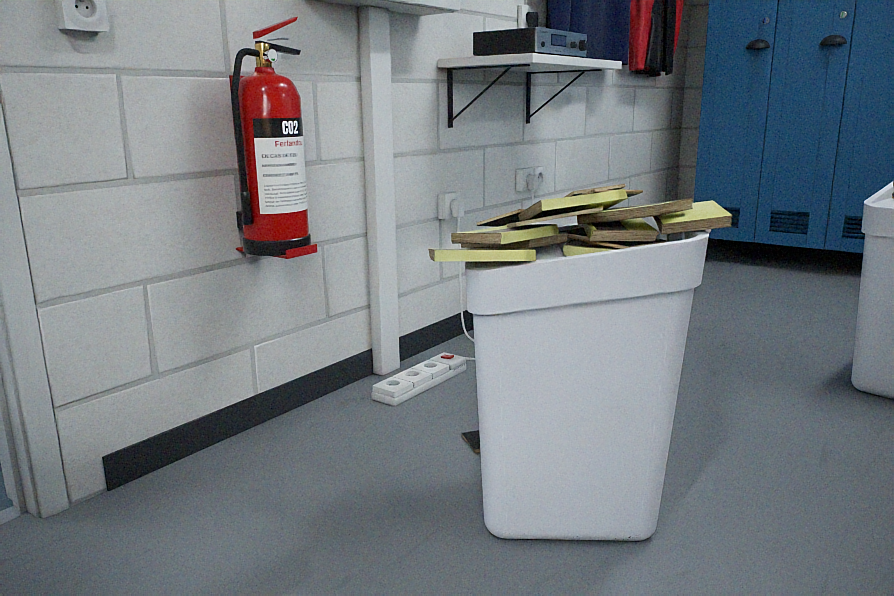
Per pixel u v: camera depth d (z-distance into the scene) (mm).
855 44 2936
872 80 2928
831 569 1204
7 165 1238
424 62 2093
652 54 3127
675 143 3878
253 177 1513
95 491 1459
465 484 1488
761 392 1936
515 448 1225
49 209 1306
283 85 1491
